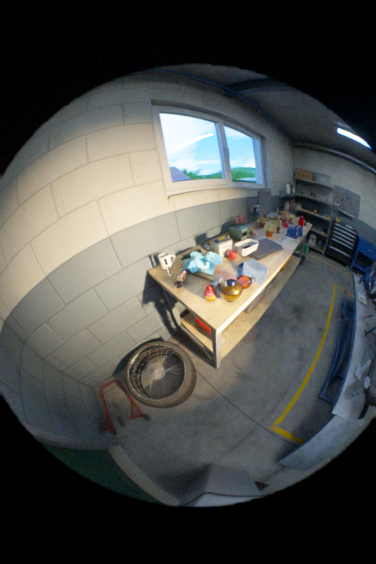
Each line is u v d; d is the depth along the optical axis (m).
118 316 0.988
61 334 0.670
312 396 0.684
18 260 0.304
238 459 0.417
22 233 0.277
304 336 1.219
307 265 2.205
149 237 0.899
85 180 0.443
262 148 1.203
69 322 0.704
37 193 0.253
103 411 0.810
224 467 0.352
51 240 0.458
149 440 0.632
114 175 0.542
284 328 1.374
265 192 1.513
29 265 0.383
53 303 0.580
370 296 0.715
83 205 0.517
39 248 0.411
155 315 1.250
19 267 0.321
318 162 1.344
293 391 0.814
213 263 0.845
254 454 0.423
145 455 0.477
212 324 0.577
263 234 1.270
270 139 1.088
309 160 1.501
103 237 0.690
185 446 0.598
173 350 1.171
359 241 1.330
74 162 0.325
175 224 0.983
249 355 1.236
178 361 1.302
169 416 0.851
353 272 1.768
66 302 0.653
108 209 0.631
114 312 0.951
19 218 0.218
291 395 0.791
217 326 0.565
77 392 0.718
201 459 0.471
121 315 1.004
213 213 1.164
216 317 0.602
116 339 1.053
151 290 1.106
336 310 1.308
